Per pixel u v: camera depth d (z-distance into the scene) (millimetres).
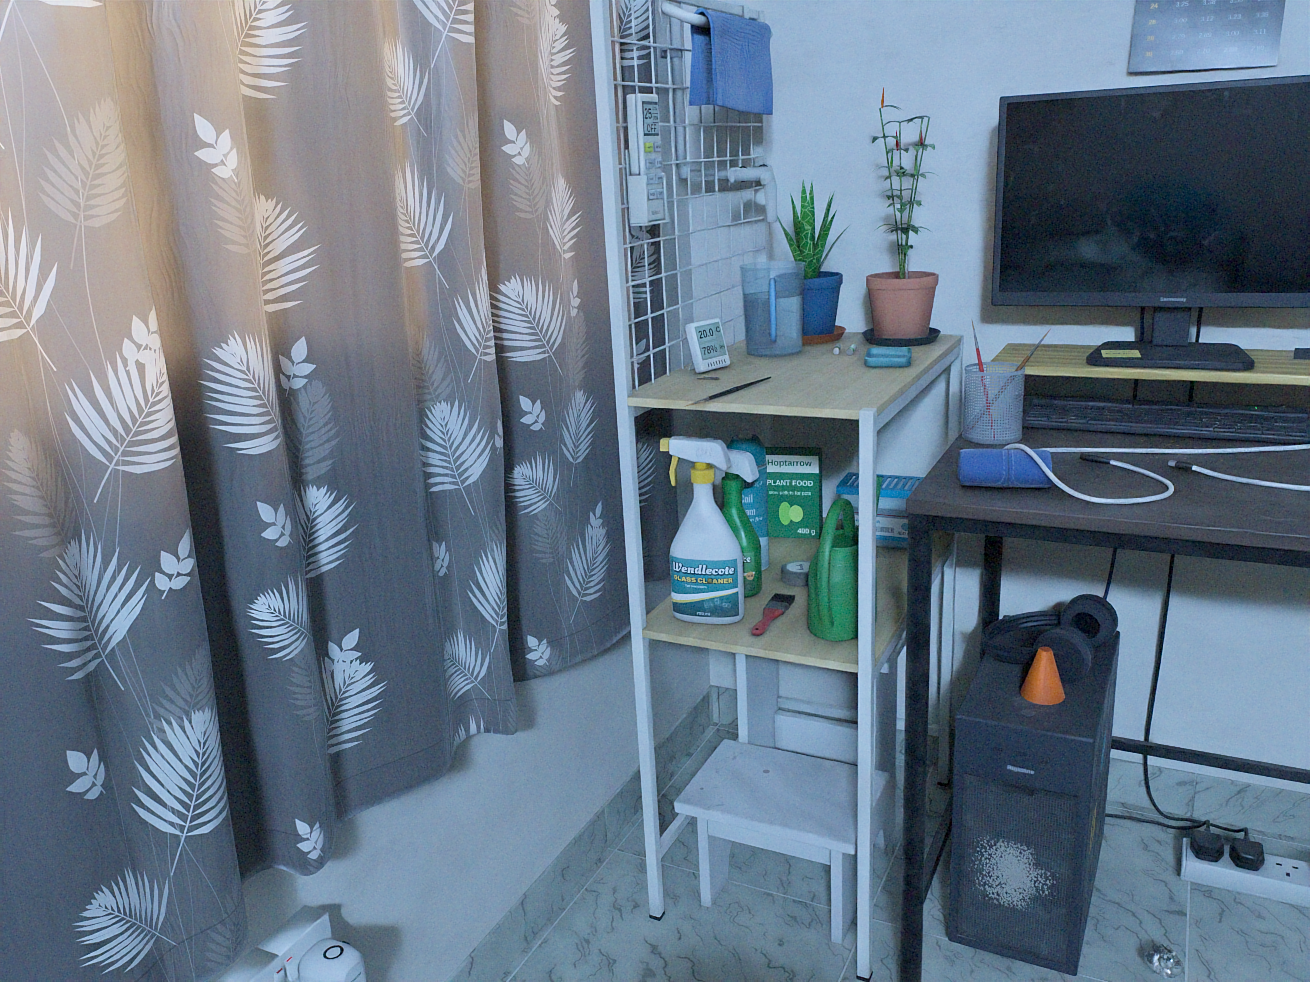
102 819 870
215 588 1008
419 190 1171
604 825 1837
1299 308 1569
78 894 857
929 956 1572
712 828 1651
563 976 1573
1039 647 1537
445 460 1264
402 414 1146
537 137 1305
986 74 1663
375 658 1177
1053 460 1389
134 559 872
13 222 773
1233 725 1785
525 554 1442
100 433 835
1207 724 1803
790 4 1763
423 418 1229
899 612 1537
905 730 1371
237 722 1059
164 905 940
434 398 1239
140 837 915
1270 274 1456
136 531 867
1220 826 1814
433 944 1431
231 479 977
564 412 1431
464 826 1472
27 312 788
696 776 1700
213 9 876
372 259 1081
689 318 1983
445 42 1122
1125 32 1565
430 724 1247
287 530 1014
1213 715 1794
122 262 814
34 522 786
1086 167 1514
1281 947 1552
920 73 1705
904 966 1473
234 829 1082
